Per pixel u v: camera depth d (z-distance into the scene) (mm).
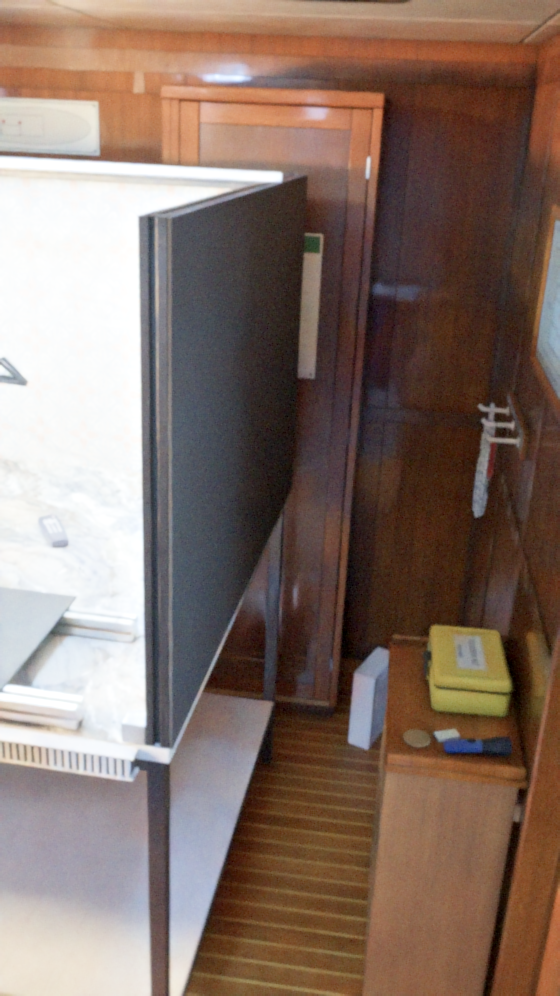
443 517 3157
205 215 1314
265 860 2462
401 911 1930
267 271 1831
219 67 2723
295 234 2126
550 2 1756
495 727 1921
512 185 2739
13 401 2577
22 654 1614
